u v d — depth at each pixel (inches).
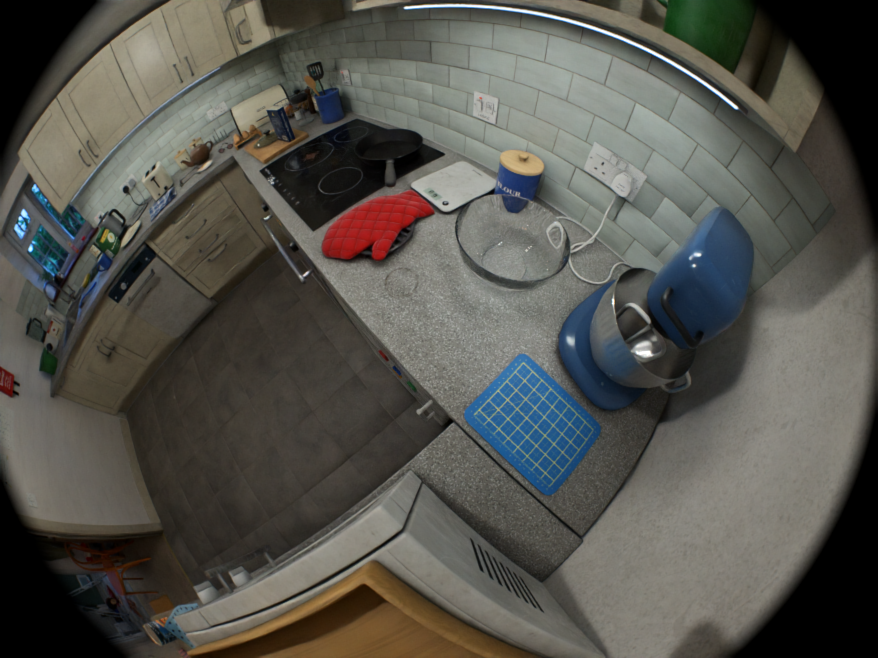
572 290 22.20
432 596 5.41
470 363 19.77
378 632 4.44
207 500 40.90
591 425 16.93
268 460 47.21
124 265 32.81
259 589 5.03
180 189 37.69
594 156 18.57
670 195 14.96
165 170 36.79
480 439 17.30
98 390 34.58
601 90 13.43
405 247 24.82
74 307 27.78
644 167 15.53
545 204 27.25
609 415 17.20
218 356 58.36
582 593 8.22
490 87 21.04
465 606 5.14
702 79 3.68
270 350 58.84
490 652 3.31
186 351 59.17
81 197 20.28
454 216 26.46
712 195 11.34
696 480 8.29
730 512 4.22
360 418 51.74
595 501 14.32
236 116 40.87
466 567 7.00
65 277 23.38
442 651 3.96
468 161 31.18
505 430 17.37
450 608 5.13
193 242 46.50
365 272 23.75
